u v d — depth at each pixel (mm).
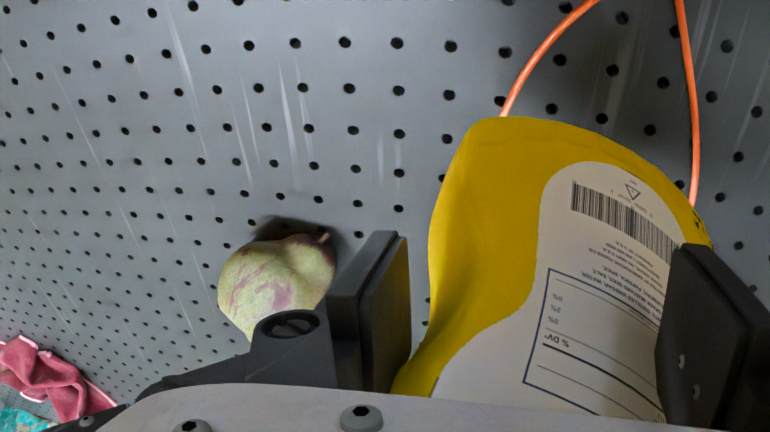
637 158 98
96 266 463
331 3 183
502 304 90
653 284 86
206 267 398
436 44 178
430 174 238
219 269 391
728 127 124
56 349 692
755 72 98
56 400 775
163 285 444
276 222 322
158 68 252
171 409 50
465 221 108
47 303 577
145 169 328
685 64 117
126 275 455
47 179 378
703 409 54
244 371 78
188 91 259
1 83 302
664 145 152
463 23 163
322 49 205
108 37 243
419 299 321
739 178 136
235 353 493
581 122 170
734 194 143
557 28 141
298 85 231
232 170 299
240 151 283
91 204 385
